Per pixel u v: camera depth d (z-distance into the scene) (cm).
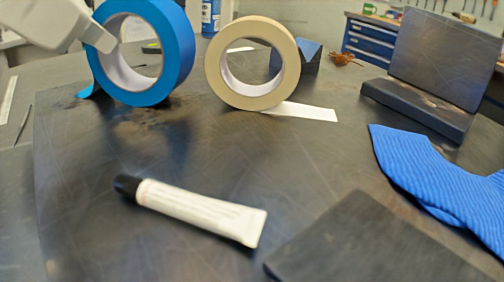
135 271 11.7
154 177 17.7
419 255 12.9
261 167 19.8
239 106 27.0
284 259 12.7
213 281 11.9
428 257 12.7
